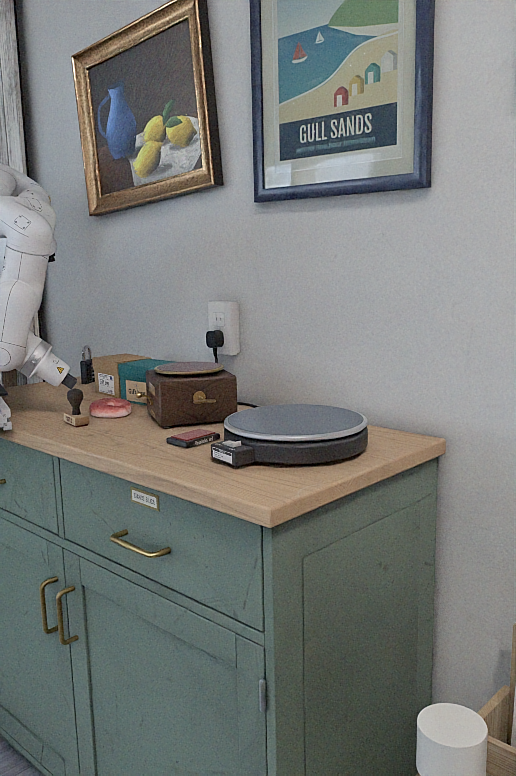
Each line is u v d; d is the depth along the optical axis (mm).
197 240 1601
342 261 1334
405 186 1197
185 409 1319
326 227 1348
